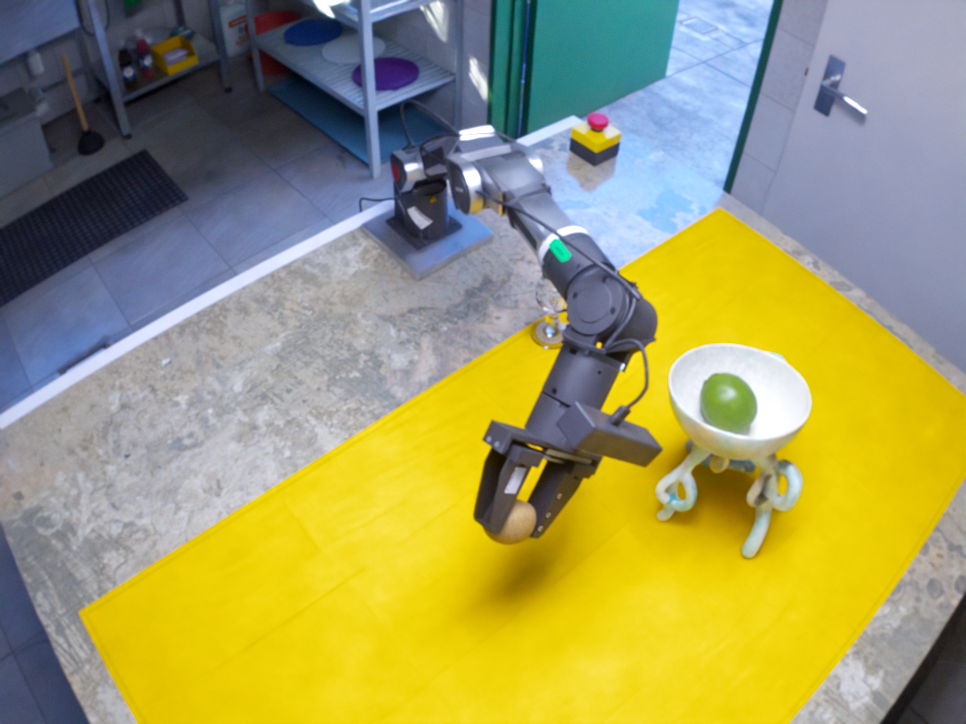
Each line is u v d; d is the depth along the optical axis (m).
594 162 1.311
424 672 0.753
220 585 0.803
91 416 0.942
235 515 0.861
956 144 1.263
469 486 0.900
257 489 0.886
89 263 2.446
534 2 2.413
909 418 0.981
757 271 1.161
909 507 0.886
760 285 1.140
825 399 0.999
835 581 0.821
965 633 1.651
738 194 2.022
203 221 2.587
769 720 0.715
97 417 0.942
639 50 3.043
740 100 3.278
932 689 1.559
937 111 1.259
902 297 1.582
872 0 1.231
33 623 1.611
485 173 0.776
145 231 2.554
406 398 0.981
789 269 1.169
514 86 2.672
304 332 1.048
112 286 2.372
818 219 1.670
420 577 0.823
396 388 0.991
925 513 0.879
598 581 0.825
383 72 2.694
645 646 0.775
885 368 1.040
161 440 0.924
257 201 2.660
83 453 0.904
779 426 0.770
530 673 0.755
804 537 0.861
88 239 2.521
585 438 0.581
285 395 0.977
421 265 1.117
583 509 0.884
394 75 2.679
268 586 0.806
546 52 2.618
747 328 1.080
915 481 0.912
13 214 2.640
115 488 0.874
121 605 0.775
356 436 0.940
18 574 1.692
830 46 1.378
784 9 1.561
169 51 2.959
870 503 0.891
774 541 0.858
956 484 0.908
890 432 0.964
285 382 0.991
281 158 2.835
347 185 2.725
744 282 1.143
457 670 0.755
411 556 0.839
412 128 2.971
